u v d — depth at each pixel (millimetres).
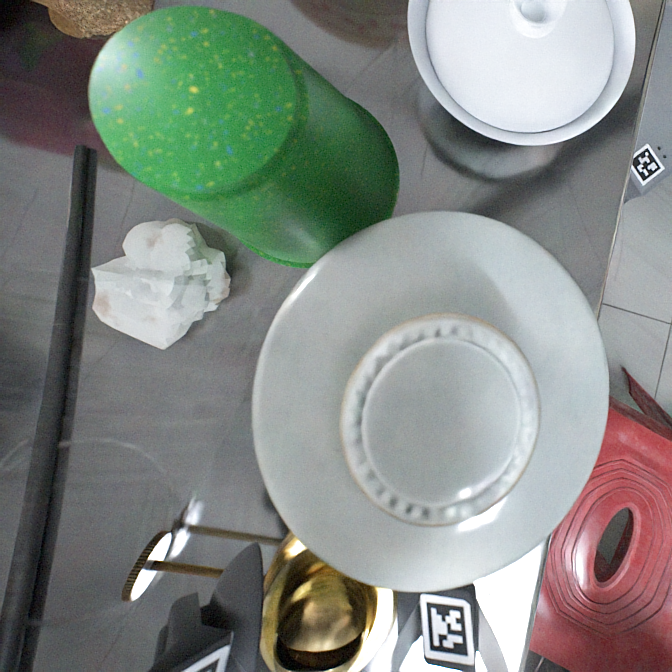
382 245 131
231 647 145
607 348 1005
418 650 206
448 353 111
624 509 982
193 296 185
